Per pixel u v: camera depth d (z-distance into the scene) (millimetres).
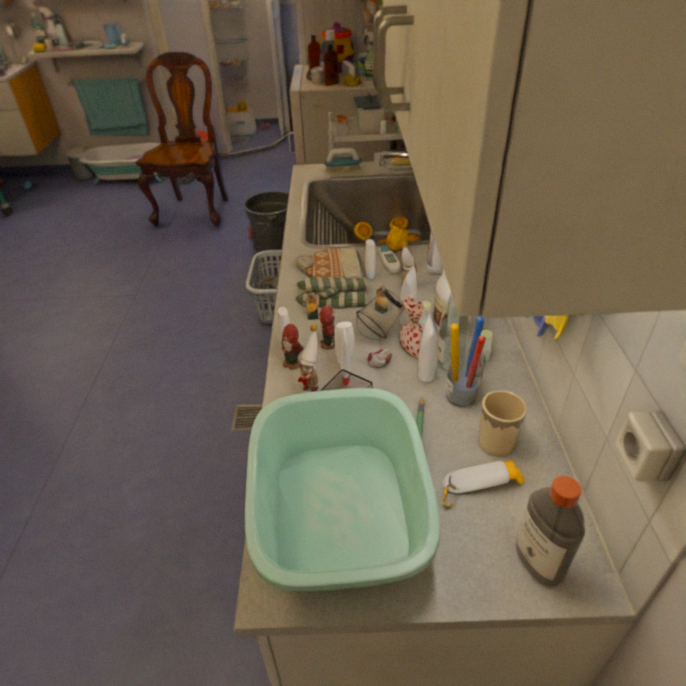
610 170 369
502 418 1067
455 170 435
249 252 3453
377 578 747
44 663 1621
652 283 429
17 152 4030
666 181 375
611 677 909
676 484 694
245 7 4748
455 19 414
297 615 825
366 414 1036
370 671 928
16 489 2110
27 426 2364
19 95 3856
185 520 1977
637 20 312
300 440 1050
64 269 3374
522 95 337
